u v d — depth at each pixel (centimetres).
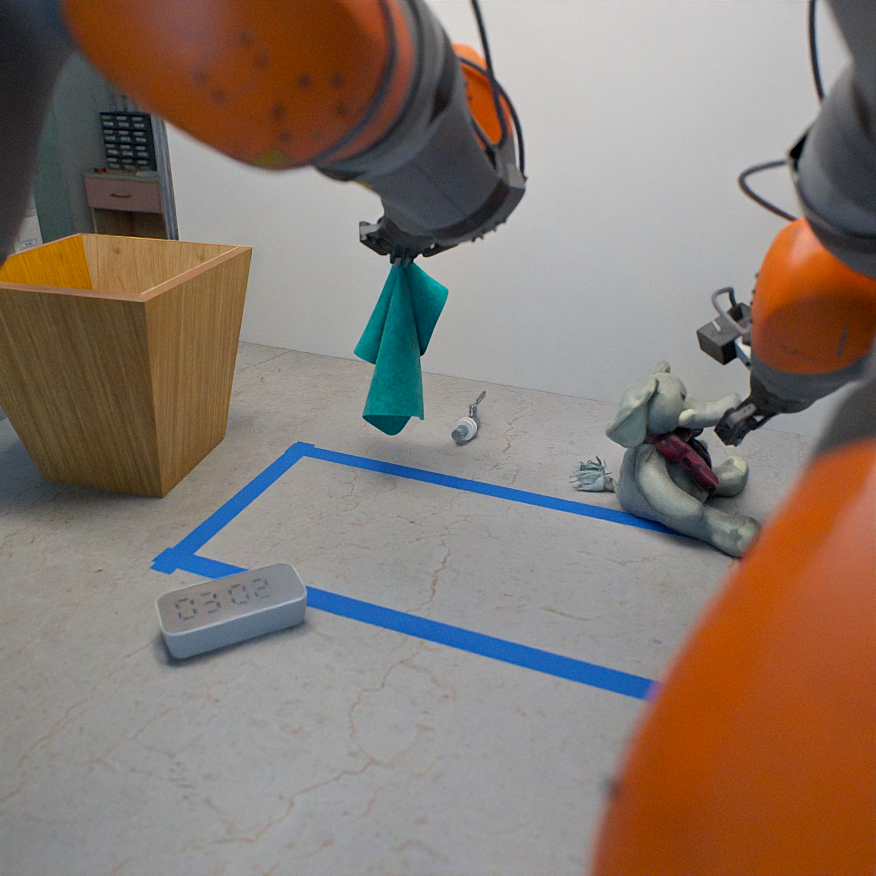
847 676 15.0
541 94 118.0
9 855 55.4
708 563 92.8
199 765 63.5
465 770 64.1
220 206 146.2
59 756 63.6
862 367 60.9
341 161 45.7
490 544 94.8
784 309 59.2
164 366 91.4
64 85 363.5
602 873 17.8
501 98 65.0
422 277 99.8
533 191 125.0
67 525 94.9
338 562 90.2
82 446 98.7
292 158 34.4
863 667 14.9
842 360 60.4
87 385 91.9
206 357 102.9
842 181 44.1
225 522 96.9
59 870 54.6
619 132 116.6
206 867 55.4
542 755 65.8
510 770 64.3
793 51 104.4
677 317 125.9
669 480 95.3
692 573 90.8
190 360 98.1
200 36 27.4
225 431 120.4
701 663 18.4
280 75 29.1
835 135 43.5
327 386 138.5
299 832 58.3
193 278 92.5
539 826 59.6
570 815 60.5
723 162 113.5
